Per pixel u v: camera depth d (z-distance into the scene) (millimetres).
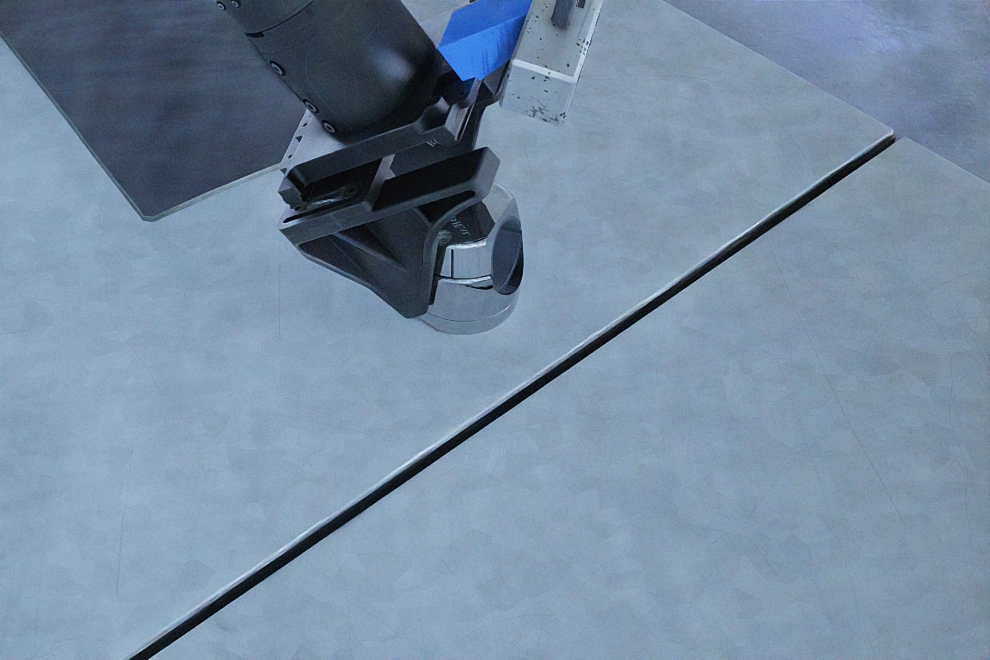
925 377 679
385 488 641
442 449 656
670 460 644
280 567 616
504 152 791
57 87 822
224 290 716
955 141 2092
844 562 606
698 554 609
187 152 784
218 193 763
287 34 576
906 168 784
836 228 750
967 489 633
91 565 604
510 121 810
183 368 680
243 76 832
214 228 748
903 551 610
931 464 643
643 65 847
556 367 689
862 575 602
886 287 720
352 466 641
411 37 599
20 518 620
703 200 764
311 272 725
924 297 715
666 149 793
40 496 628
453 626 584
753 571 603
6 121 808
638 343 693
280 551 610
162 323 701
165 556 607
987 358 687
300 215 627
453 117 585
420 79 602
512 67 538
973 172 2045
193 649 576
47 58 842
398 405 665
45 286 718
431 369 681
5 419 658
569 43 547
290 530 617
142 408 663
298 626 584
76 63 839
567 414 662
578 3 560
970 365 684
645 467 641
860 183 775
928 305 711
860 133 804
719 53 855
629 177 777
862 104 2151
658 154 790
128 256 733
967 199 766
